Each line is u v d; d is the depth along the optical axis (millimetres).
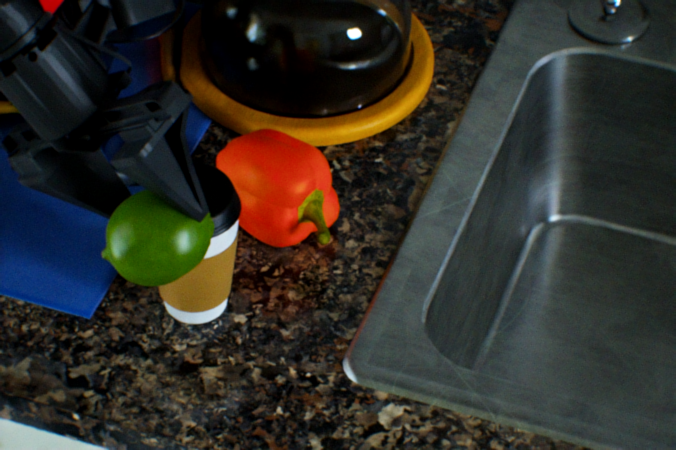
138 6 1264
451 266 1467
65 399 1356
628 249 1711
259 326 1407
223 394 1361
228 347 1392
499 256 1626
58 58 1217
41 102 1223
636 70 1630
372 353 1386
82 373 1373
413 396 1359
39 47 1221
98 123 1256
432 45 1637
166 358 1384
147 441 1341
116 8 1259
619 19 1647
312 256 1458
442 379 1369
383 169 1527
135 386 1365
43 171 1285
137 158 1201
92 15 1267
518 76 1605
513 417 1343
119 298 1425
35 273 1438
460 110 1578
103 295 1425
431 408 1353
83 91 1227
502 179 1579
